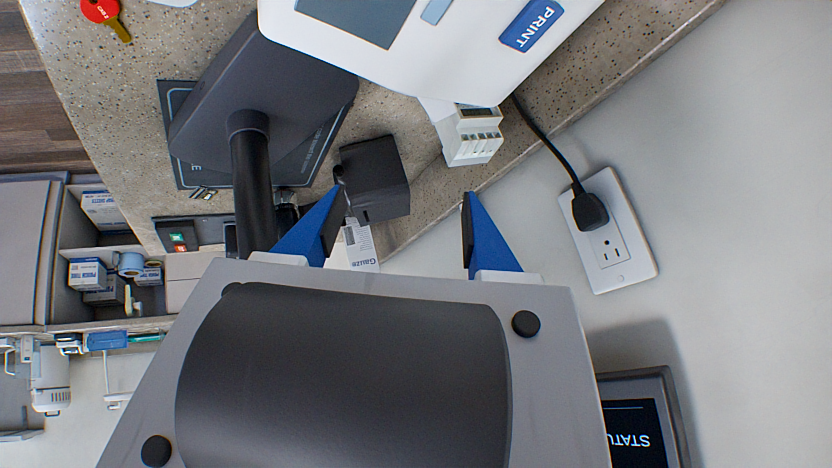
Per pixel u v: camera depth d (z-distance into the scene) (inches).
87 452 52.72
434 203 19.83
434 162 19.51
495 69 6.19
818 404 4.30
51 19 6.09
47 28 6.25
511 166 14.56
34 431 46.83
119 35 7.37
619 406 8.07
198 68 9.62
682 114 7.91
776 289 5.71
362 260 22.89
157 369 2.35
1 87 32.84
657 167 8.95
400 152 18.03
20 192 47.18
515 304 2.57
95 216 60.64
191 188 16.24
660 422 6.85
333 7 4.77
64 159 52.12
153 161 13.38
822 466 3.80
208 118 9.99
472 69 6.04
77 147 50.72
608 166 10.65
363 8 4.73
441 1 4.40
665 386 6.90
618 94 9.86
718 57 6.50
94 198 57.59
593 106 10.65
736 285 6.78
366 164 15.45
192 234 20.00
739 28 5.72
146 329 56.02
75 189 55.47
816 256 4.73
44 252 46.75
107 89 9.02
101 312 65.55
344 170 15.50
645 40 8.01
